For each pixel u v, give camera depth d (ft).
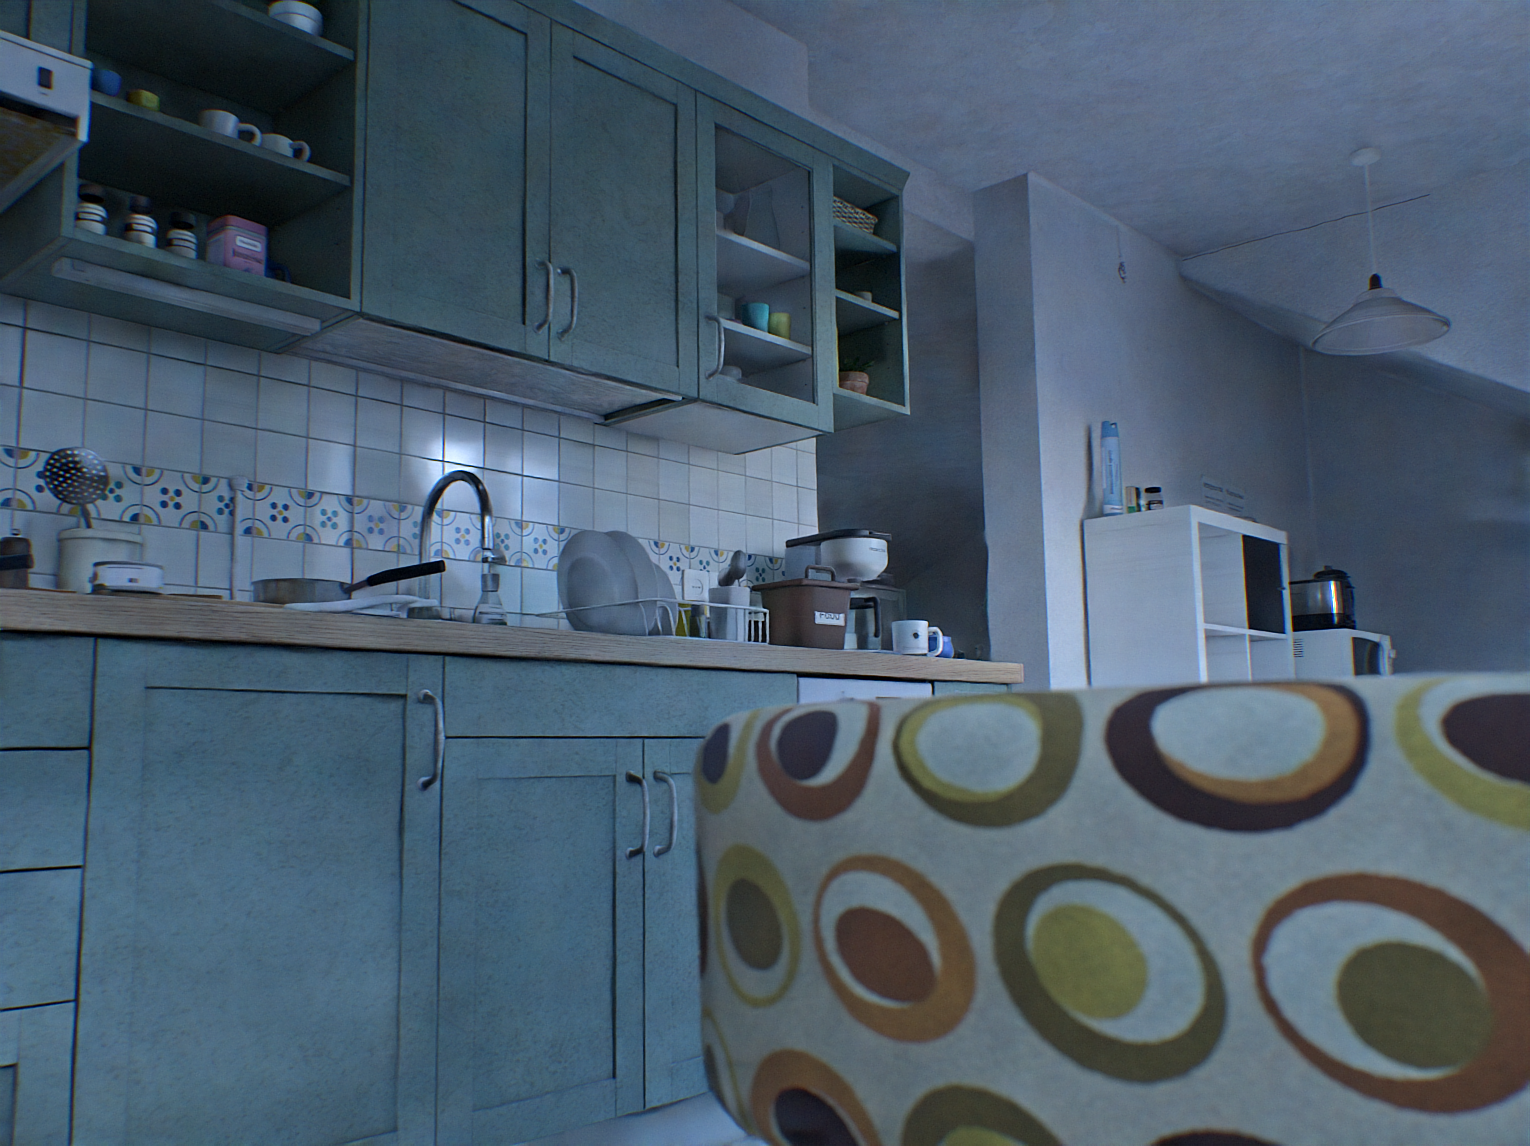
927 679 9.587
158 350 7.618
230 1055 5.606
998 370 15.211
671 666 7.813
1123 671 14.640
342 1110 5.944
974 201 15.654
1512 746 1.652
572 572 8.515
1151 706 1.871
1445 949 1.638
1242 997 1.724
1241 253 17.302
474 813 6.579
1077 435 15.387
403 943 6.221
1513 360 14.984
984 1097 1.940
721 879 2.501
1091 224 16.179
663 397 9.253
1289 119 13.992
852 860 2.153
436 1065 6.297
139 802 5.418
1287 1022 1.694
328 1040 5.930
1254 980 1.719
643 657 7.392
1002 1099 1.919
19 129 5.940
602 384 9.051
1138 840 1.821
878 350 11.353
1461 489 19.057
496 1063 6.553
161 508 7.537
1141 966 1.798
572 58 8.759
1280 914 1.715
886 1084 2.067
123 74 7.574
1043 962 1.890
